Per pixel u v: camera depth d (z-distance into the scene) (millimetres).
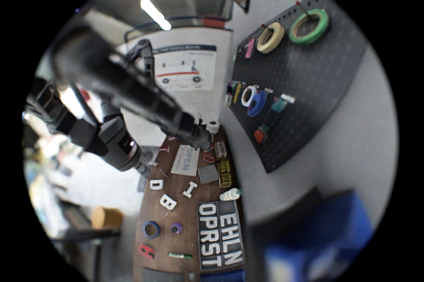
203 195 435
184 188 454
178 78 754
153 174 484
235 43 398
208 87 878
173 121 183
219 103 1055
